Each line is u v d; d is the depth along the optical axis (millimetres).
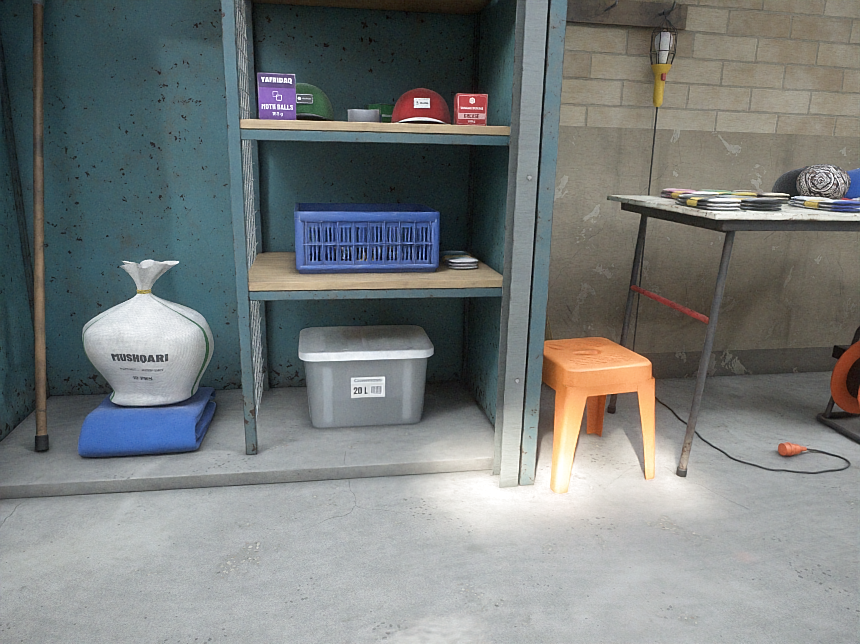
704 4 2192
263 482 1684
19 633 1146
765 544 1468
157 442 1722
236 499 1611
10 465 1665
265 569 1345
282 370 2247
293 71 1999
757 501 1653
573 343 1852
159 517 1523
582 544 1457
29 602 1225
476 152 2128
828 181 1797
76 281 2052
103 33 1882
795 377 2601
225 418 1991
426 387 2292
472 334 2247
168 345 1748
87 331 1742
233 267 2126
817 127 2384
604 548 1444
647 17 2149
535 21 1401
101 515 1524
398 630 1183
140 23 1892
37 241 1750
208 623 1187
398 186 2149
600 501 1640
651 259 2409
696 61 2240
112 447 1702
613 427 2088
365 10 1988
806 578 1350
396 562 1380
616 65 2196
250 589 1283
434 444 1849
